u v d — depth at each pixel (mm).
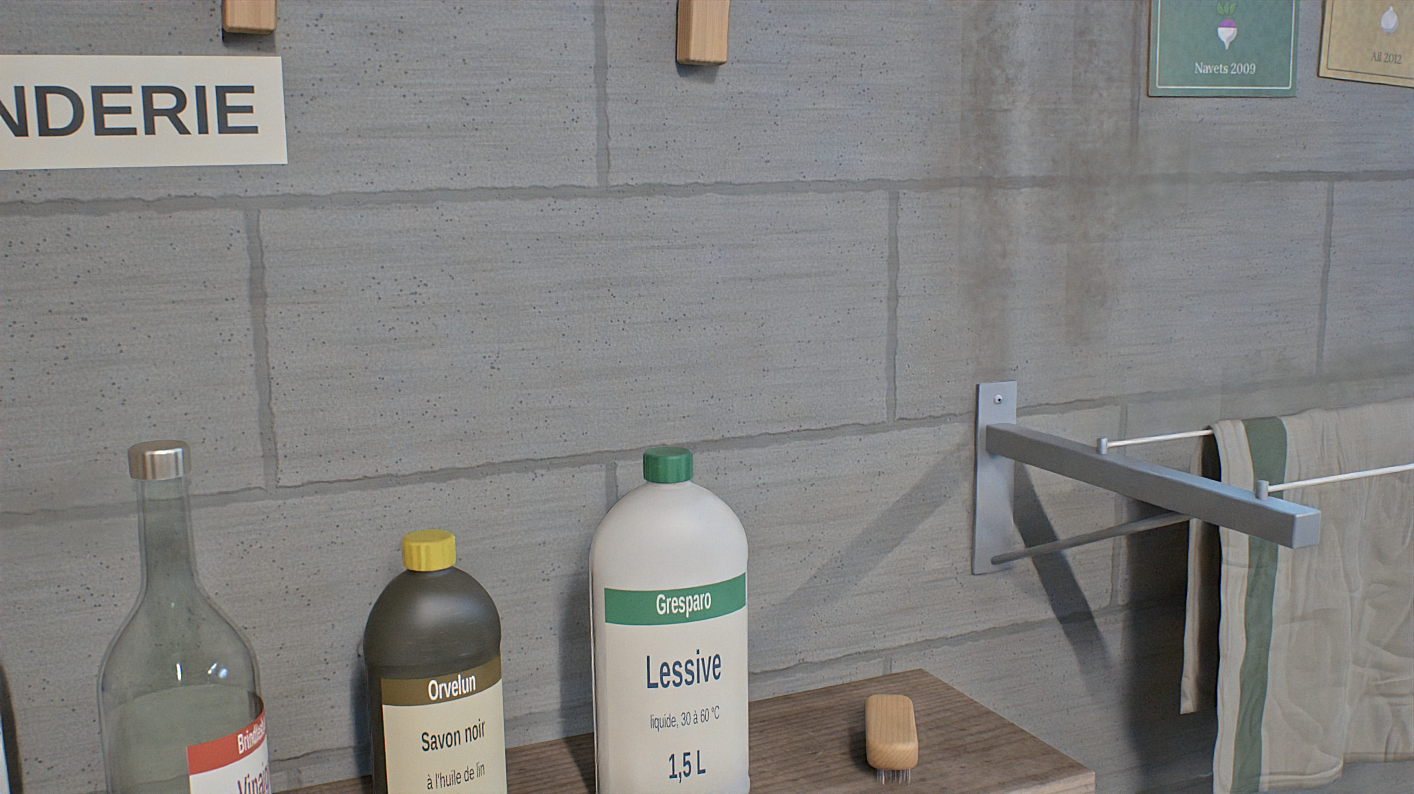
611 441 1025
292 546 938
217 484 911
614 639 882
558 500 1015
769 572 1100
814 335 1083
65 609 883
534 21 951
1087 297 1191
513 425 991
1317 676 1154
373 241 929
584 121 978
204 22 863
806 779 967
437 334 957
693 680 889
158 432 890
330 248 918
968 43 1100
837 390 1100
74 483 873
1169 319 1234
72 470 872
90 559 885
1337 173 1294
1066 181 1162
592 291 1000
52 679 886
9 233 835
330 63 899
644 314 1020
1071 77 1148
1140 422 1237
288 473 929
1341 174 1297
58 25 829
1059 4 1131
